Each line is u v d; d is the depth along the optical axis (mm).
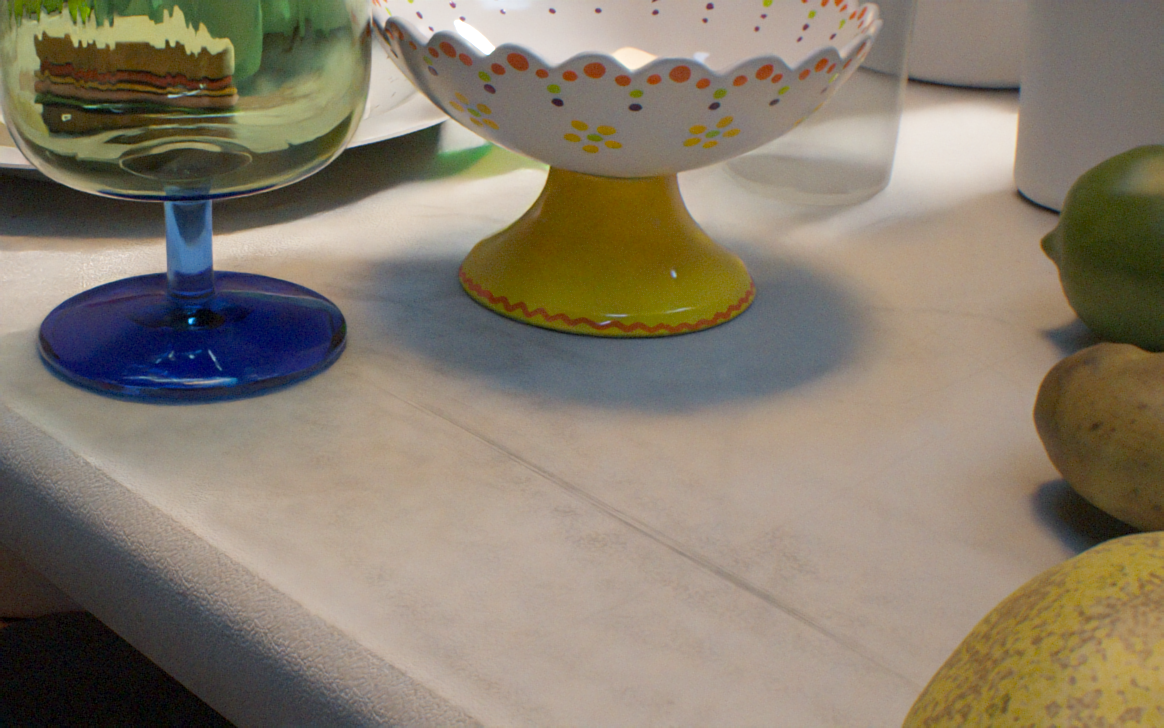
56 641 904
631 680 336
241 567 380
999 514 388
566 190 501
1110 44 534
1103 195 445
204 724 837
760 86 430
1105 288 445
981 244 550
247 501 406
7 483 446
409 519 397
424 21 523
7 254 556
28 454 438
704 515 394
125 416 448
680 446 425
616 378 462
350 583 372
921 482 404
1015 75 719
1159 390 351
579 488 407
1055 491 397
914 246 549
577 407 446
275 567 379
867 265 533
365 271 535
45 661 889
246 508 403
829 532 384
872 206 584
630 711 327
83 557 423
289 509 402
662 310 486
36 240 566
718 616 355
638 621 355
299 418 445
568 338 486
